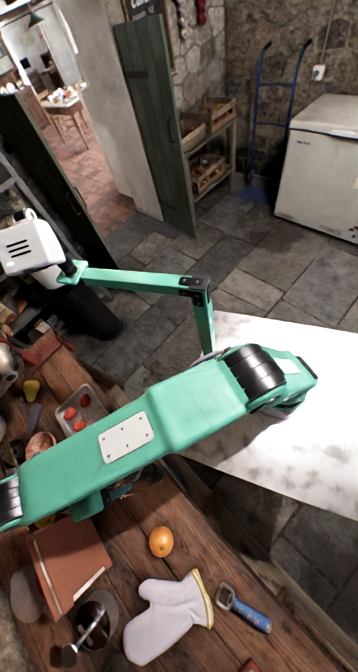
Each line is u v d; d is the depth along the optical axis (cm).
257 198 246.6
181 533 61.4
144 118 169.0
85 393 88.9
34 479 23.9
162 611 51.9
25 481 24.2
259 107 209.7
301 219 205.8
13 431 88.9
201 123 183.2
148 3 135.1
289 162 176.6
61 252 35.8
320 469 59.9
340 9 130.8
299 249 201.4
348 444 60.9
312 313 170.5
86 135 485.3
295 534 114.8
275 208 217.1
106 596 56.8
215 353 28.3
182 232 249.5
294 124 154.5
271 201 239.8
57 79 750.4
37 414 88.8
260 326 83.9
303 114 153.7
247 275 201.4
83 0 126.1
